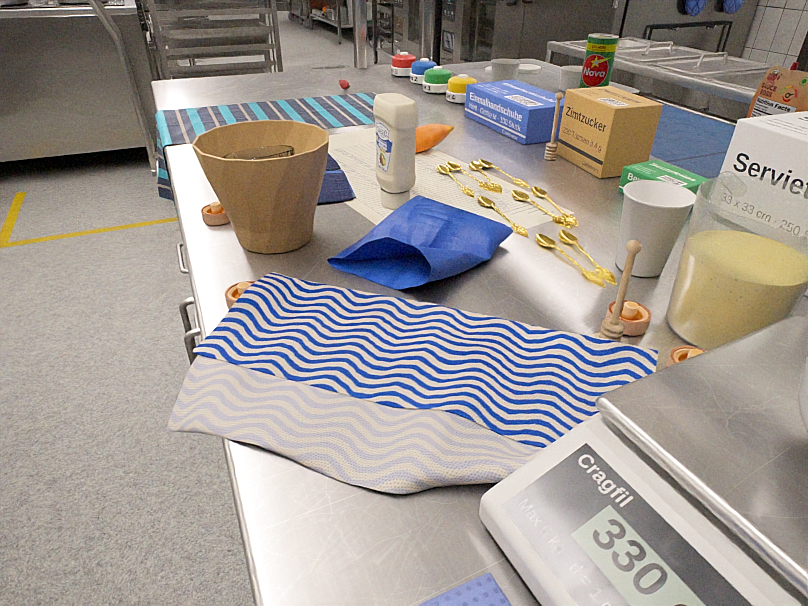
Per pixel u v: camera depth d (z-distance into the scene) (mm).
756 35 3009
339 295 572
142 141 3283
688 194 595
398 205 763
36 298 2188
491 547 343
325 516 360
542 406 443
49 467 1497
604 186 849
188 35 2644
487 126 1107
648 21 2714
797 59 2837
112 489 1440
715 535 285
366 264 635
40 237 2626
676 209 562
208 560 1280
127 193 3083
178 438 1588
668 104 1431
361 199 795
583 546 299
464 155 962
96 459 1522
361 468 387
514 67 1576
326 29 8610
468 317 539
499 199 801
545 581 295
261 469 391
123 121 3189
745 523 270
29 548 1300
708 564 275
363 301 565
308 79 1459
